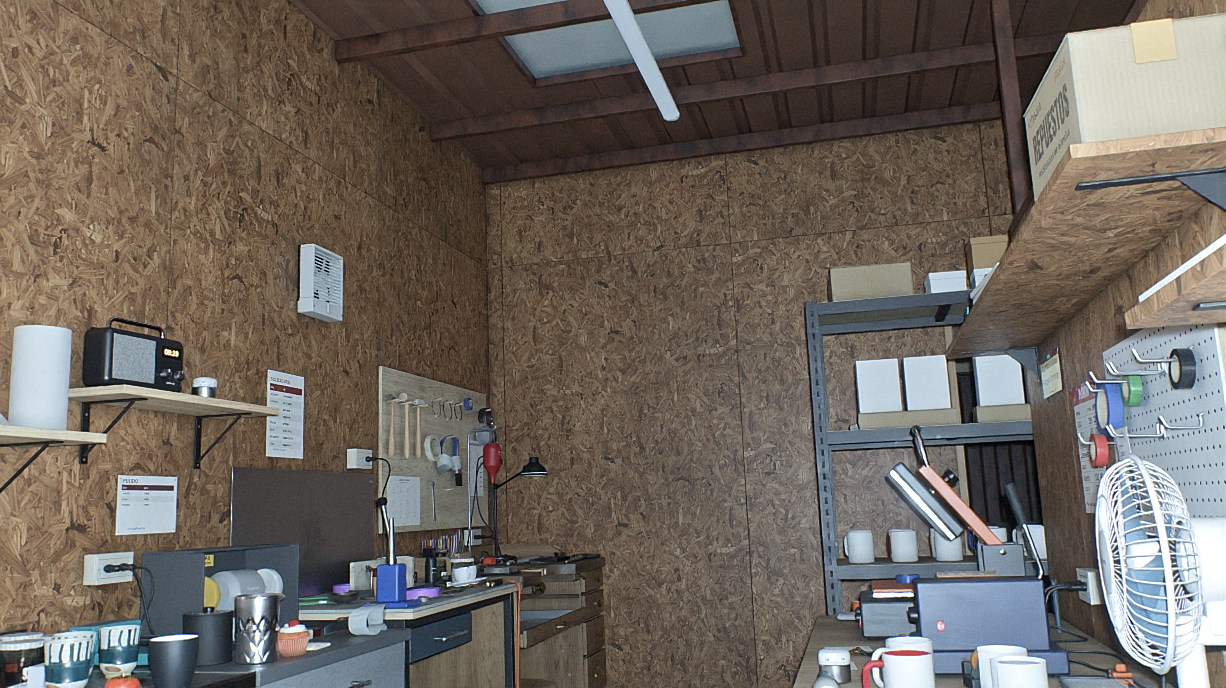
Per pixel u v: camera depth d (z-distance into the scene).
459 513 4.450
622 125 4.638
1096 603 2.140
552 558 4.405
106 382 2.279
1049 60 4.108
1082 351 2.211
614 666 4.621
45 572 2.193
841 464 4.497
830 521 3.033
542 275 5.024
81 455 2.314
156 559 2.367
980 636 1.876
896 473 2.466
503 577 3.544
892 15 3.674
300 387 3.272
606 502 4.753
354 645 2.337
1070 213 1.419
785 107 4.573
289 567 2.728
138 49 2.628
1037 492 7.284
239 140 3.048
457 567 3.595
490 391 4.999
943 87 4.342
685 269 4.832
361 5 3.506
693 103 4.219
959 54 3.939
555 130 4.667
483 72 4.087
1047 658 1.841
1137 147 1.165
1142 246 1.631
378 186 3.957
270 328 3.133
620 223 4.958
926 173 4.601
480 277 4.997
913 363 3.070
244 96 3.093
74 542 2.281
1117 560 2.051
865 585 4.388
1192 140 1.150
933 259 4.532
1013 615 1.867
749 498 4.580
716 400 4.691
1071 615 2.559
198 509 2.721
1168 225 1.505
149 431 2.555
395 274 4.045
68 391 2.243
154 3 2.706
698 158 4.905
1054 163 1.354
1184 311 0.917
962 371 7.440
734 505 4.593
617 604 4.662
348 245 3.676
